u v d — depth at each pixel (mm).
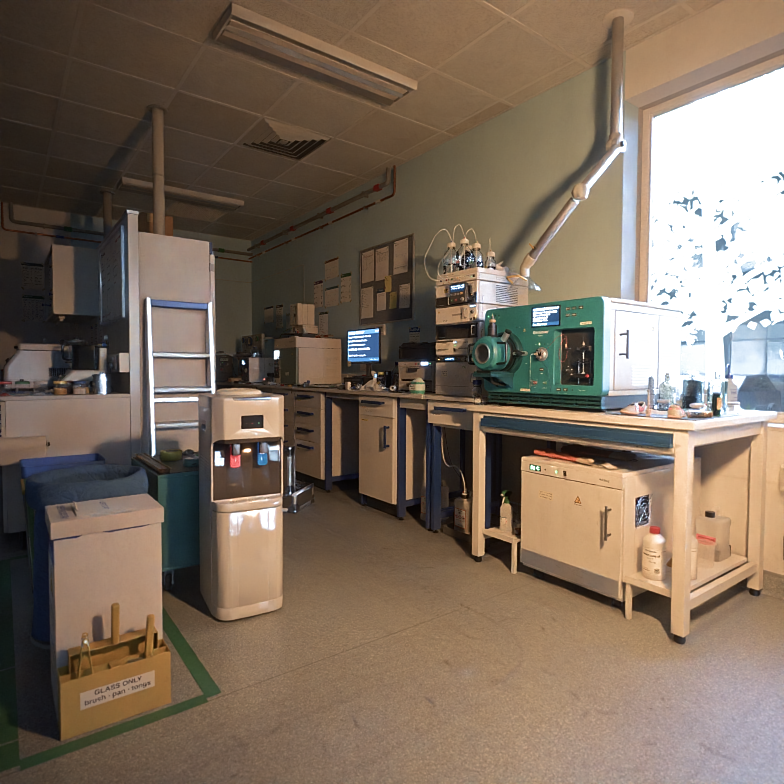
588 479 2394
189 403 3647
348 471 4721
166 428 3563
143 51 3070
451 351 3281
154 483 2513
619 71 2737
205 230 7019
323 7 2691
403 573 2756
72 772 1388
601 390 2335
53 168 4870
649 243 3153
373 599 2442
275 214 6284
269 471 2364
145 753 1457
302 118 3882
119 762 1424
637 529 2351
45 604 1913
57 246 4219
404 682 1794
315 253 6053
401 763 1424
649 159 3142
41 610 1909
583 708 1659
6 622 2205
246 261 7507
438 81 3376
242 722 1587
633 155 3122
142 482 2050
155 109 3704
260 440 2247
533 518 2648
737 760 1440
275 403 2270
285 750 1471
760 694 1735
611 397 2419
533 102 3564
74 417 3226
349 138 4212
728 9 2609
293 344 5024
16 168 4870
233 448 2219
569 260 3363
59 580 1580
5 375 3628
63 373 3819
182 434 3626
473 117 3856
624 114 3051
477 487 2901
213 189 5413
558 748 1483
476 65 3197
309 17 2769
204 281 3681
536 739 1519
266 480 2360
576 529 2450
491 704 1677
